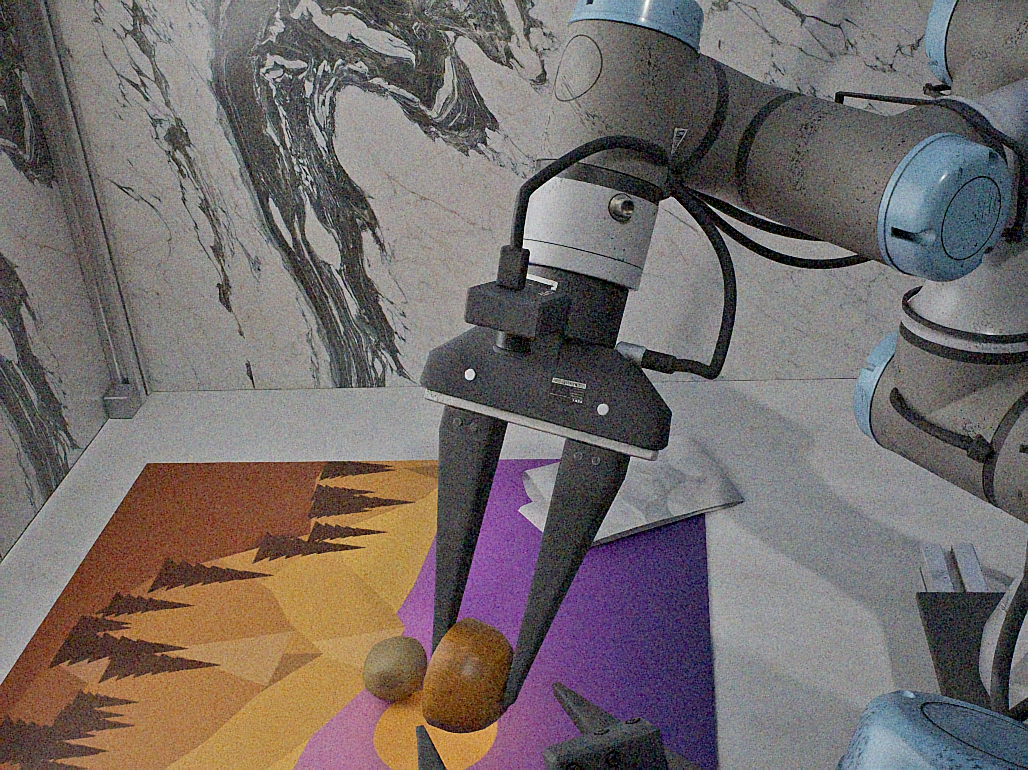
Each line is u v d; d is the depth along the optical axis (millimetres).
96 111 1222
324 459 1222
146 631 1009
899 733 278
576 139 572
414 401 1308
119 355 1332
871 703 297
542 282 579
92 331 1300
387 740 881
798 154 576
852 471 1128
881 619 952
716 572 1018
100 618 1029
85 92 1213
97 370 1309
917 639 929
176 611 1029
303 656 967
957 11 724
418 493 1151
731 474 1140
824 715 870
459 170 1210
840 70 1123
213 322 1325
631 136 561
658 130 575
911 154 532
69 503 1192
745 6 1105
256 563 1078
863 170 546
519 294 535
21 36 1161
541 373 591
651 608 982
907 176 529
